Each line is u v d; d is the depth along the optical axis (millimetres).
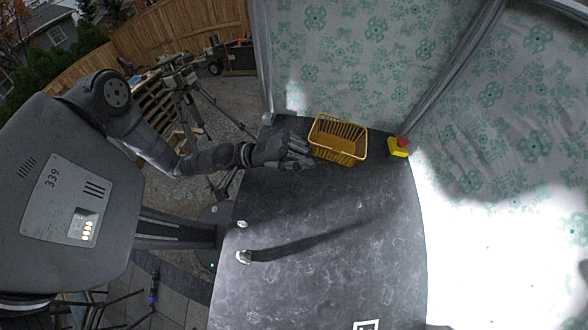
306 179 386
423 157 364
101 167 120
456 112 233
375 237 307
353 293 240
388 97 372
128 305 501
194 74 601
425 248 281
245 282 248
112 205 129
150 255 809
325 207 347
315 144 349
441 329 126
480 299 88
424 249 280
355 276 260
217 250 726
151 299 575
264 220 325
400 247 290
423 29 174
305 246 298
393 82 324
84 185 85
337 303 229
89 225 81
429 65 241
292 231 315
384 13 179
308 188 372
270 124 477
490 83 124
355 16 203
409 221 325
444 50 190
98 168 114
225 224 815
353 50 277
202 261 678
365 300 229
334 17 215
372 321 199
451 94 241
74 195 67
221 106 897
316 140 452
